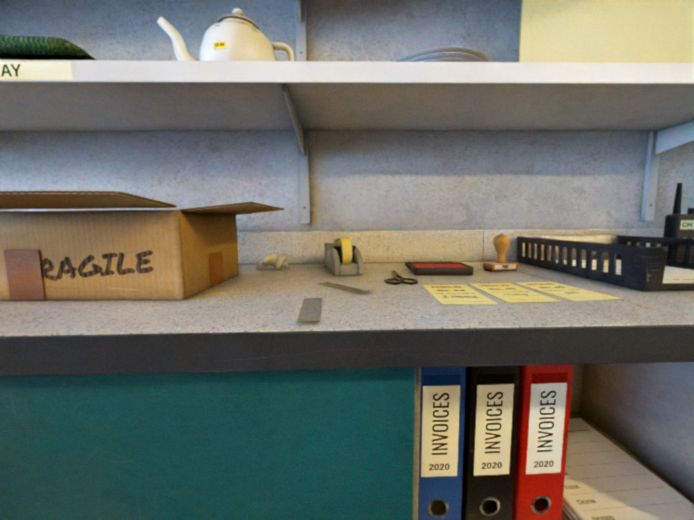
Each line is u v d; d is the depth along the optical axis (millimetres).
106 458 340
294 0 726
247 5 725
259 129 728
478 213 793
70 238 412
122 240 410
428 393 477
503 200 791
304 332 295
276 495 350
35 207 394
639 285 449
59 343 290
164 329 304
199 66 452
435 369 473
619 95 547
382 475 351
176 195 769
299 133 661
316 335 295
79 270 416
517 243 771
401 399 341
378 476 351
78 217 408
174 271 413
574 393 842
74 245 412
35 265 415
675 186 799
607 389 760
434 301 401
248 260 774
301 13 717
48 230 411
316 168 770
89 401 332
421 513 500
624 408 715
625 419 713
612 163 788
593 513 529
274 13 728
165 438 339
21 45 473
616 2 580
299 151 751
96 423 335
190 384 333
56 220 409
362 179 776
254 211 545
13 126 691
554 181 789
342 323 317
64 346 290
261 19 729
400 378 338
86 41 724
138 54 730
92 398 332
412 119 666
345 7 731
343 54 742
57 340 289
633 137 782
